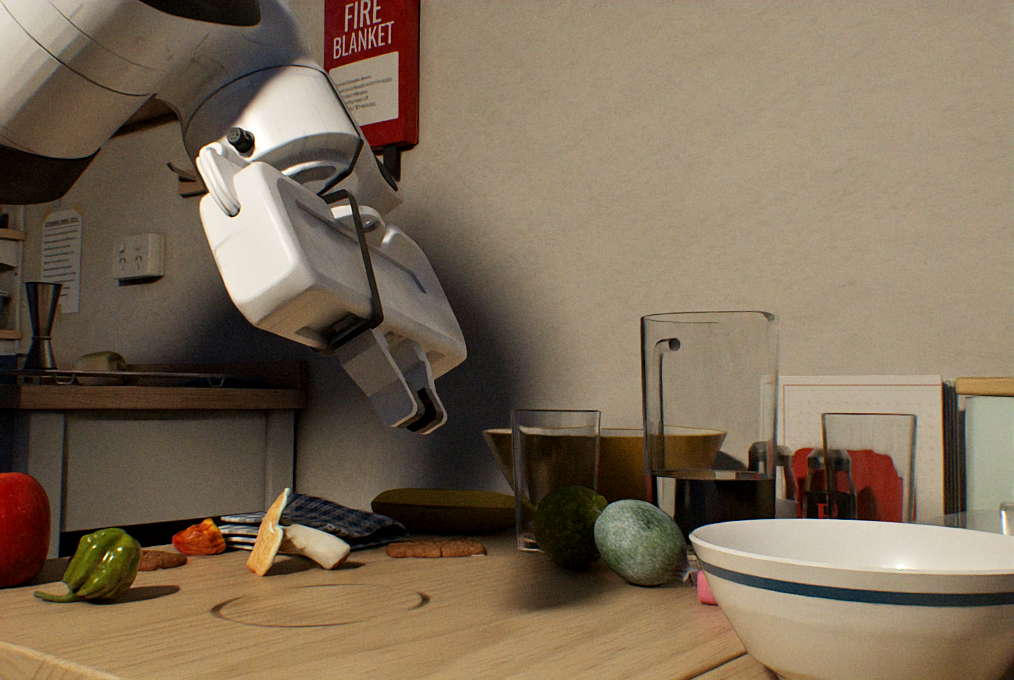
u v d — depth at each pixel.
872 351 1.052
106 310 1.930
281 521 0.691
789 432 0.995
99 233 1.961
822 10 1.106
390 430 1.462
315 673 0.436
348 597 0.601
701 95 1.189
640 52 1.243
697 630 0.525
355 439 1.504
